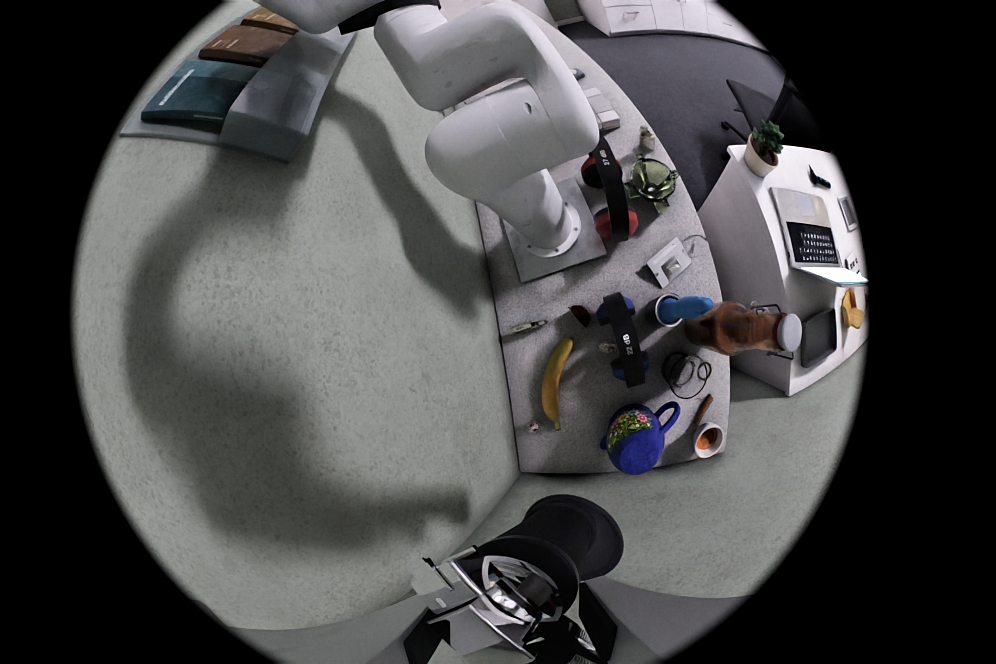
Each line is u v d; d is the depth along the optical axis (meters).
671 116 0.824
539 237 0.375
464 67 0.147
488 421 0.411
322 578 0.107
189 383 0.090
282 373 0.161
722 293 0.650
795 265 0.199
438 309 0.358
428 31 0.123
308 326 0.191
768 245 0.285
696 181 0.824
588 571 0.084
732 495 0.141
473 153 0.186
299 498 0.136
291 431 0.154
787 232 0.206
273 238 0.169
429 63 0.144
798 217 0.163
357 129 0.266
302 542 0.116
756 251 0.353
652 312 0.291
